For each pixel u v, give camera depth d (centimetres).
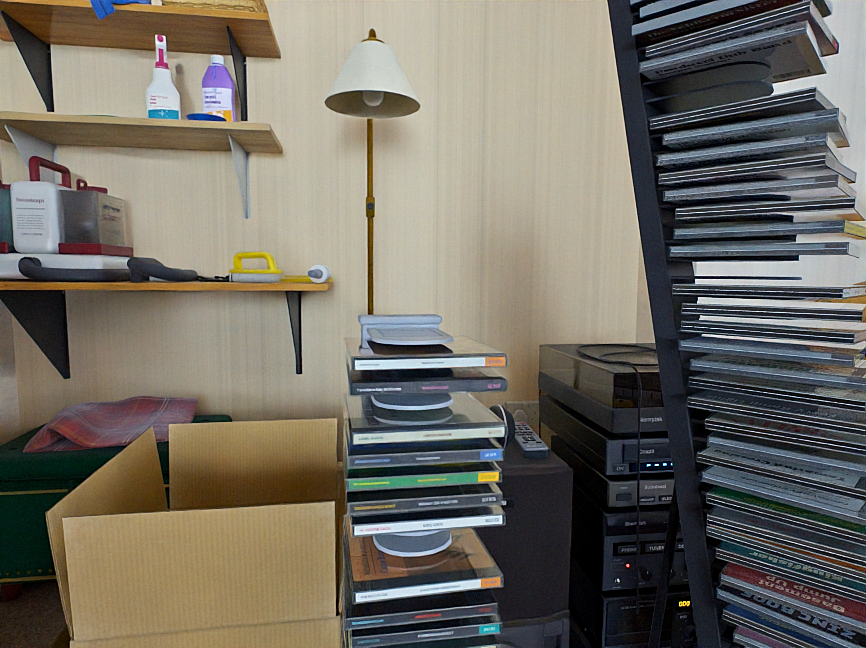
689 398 54.6
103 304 179.2
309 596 87.2
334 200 186.5
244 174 178.0
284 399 190.8
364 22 182.1
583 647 99.3
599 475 93.5
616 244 202.8
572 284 201.8
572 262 201.0
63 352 177.4
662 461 90.5
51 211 149.4
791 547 49.2
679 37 53.9
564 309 202.4
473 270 195.9
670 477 92.1
